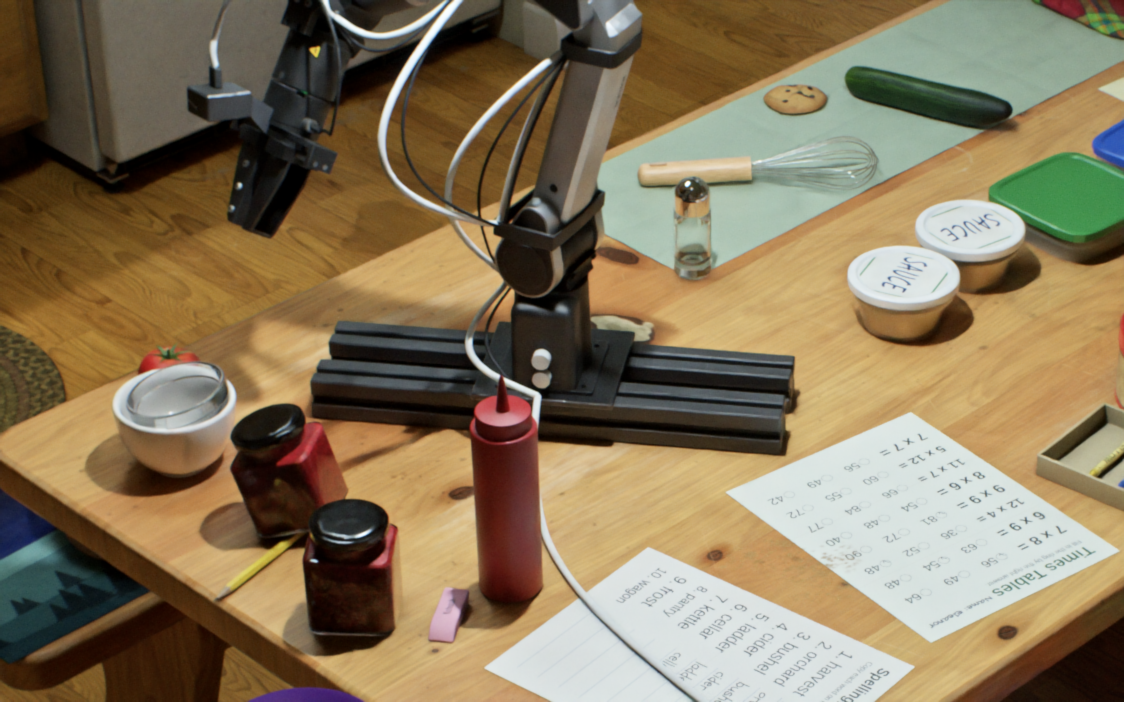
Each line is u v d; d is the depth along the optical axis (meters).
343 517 2.518
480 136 4.878
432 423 2.806
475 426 2.509
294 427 2.608
